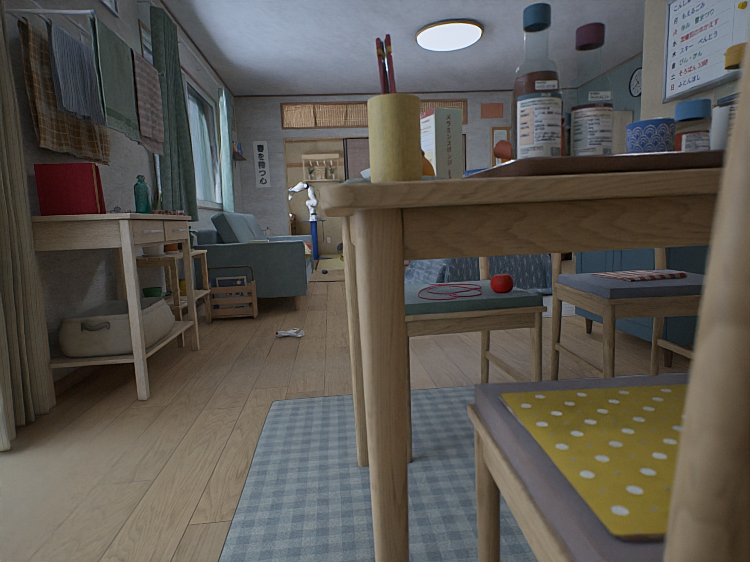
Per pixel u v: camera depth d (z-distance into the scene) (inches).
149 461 56.54
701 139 24.32
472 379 79.58
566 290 65.85
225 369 91.28
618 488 15.10
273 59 202.96
